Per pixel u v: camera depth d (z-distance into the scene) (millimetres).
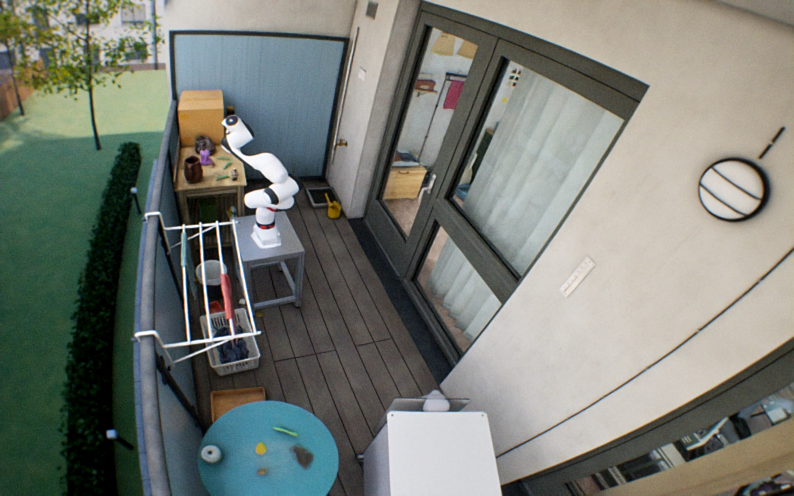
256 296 2778
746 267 835
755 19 676
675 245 1029
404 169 3926
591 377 1371
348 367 2490
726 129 830
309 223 3595
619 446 1418
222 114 2639
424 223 2762
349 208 3689
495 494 1237
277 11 2752
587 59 1355
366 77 2945
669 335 1067
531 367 1688
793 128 672
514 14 1445
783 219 732
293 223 3543
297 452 1374
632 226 1164
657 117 1013
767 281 783
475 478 1281
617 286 1243
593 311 1349
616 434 1258
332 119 3659
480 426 1472
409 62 2631
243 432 1382
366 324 2817
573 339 1449
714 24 775
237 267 2763
